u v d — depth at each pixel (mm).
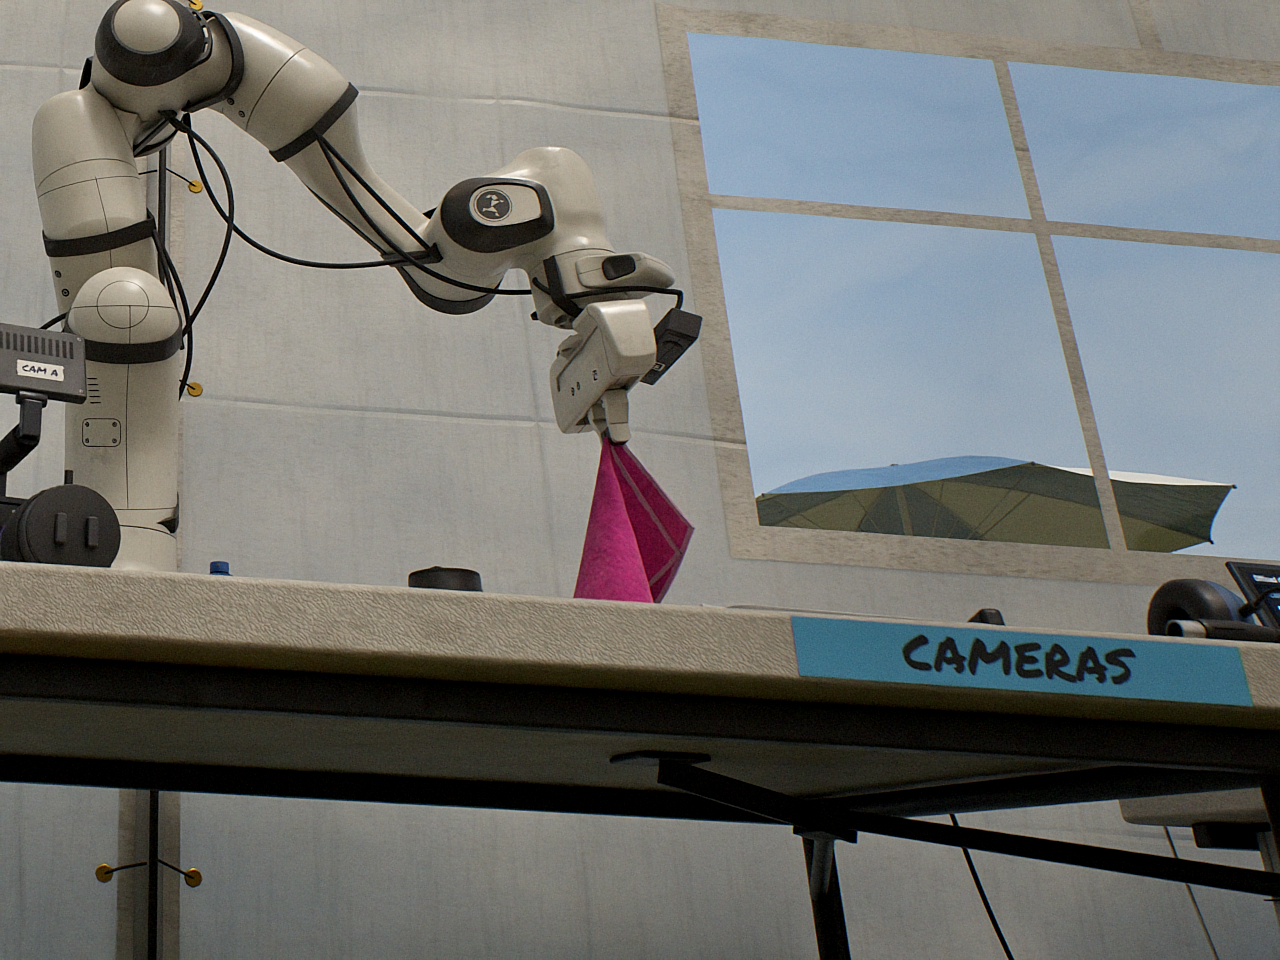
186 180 1909
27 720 1190
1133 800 1571
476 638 849
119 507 1322
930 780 1294
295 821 1623
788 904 1634
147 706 887
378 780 1479
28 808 1604
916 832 1140
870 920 1635
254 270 1874
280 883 1596
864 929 1631
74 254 1447
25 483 1745
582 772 1366
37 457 1758
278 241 1892
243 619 842
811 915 1632
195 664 889
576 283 1415
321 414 1811
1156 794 1067
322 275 1883
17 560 1051
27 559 1040
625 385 1385
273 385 1817
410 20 2047
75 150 1468
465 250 1443
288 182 1927
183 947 1564
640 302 1350
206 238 1889
